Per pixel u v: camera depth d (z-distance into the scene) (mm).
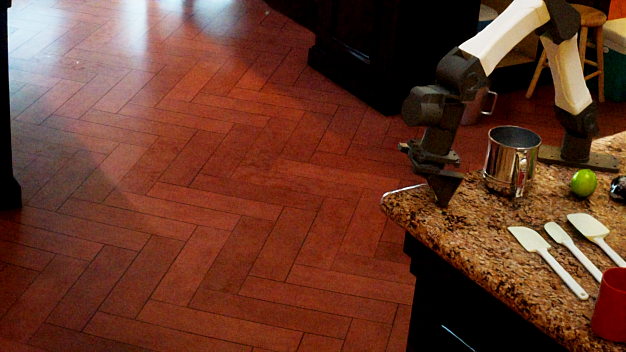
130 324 2993
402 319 3203
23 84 4546
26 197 3613
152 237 3486
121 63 4923
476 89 1956
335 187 4001
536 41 5214
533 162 2080
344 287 3344
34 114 4272
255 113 4567
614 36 5098
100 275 3218
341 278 3393
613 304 1615
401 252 3594
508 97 5060
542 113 4913
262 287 3286
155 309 3087
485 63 1961
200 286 3244
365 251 3575
